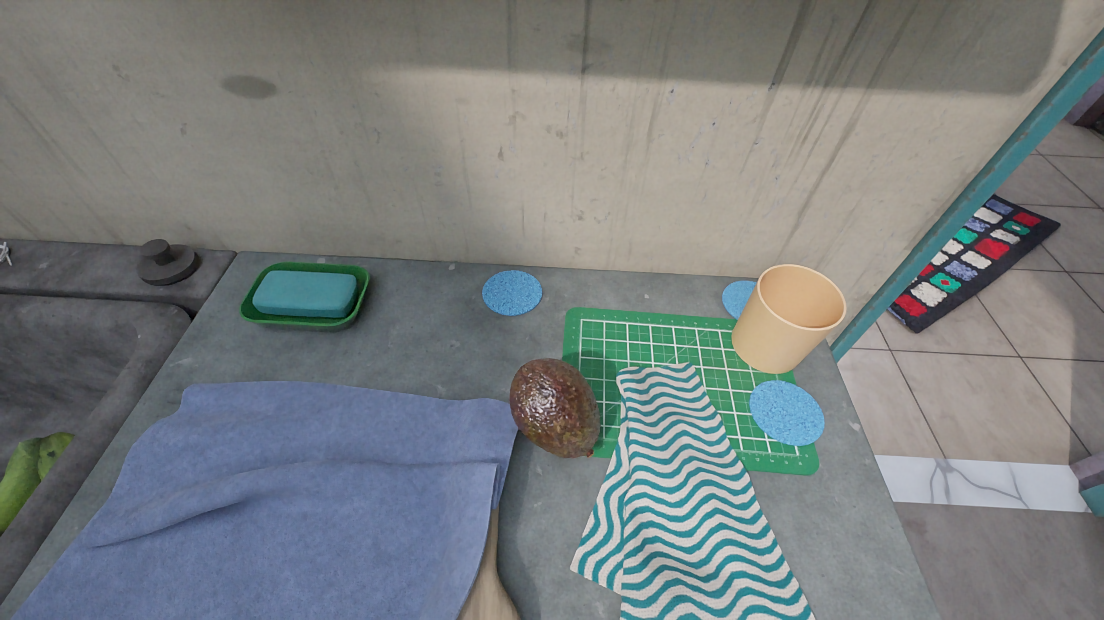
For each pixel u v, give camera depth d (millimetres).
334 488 380
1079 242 1806
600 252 560
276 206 526
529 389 376
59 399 630
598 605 352
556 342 504
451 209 519
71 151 483
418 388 463
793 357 455
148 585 345
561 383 376
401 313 522
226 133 458
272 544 364
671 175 475
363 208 523
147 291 533
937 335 1495
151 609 336
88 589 342
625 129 439
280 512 381
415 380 469
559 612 348
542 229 536
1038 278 1674
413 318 518
